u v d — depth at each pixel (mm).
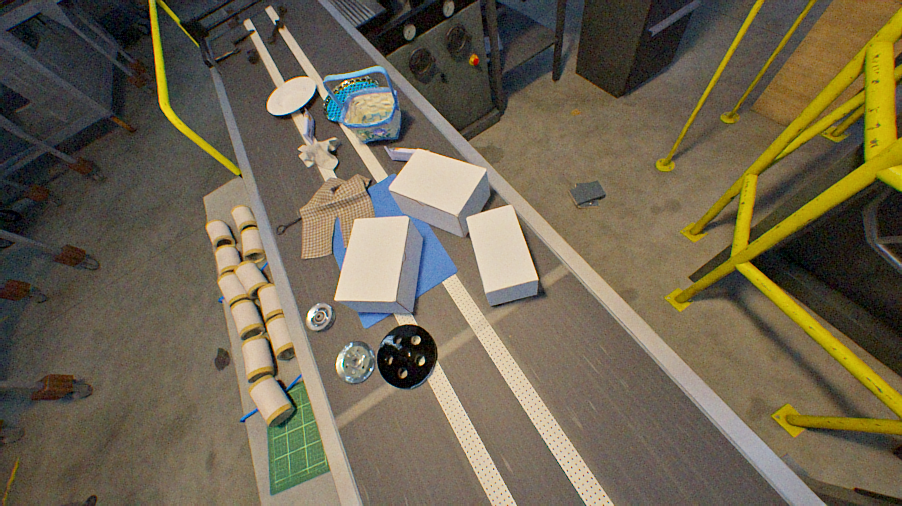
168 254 2499
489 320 722
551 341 671
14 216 3223
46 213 3205
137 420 1902
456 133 1017
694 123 1916
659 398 584
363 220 790
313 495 732
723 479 517
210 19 4514
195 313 2167
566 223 1820
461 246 825
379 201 955
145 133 3466
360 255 745
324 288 866
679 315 1478
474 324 726
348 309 820
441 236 853
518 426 617
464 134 2209
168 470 1720
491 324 717
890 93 688
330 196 976
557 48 2128
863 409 1196
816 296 1312
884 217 1036
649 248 1647
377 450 656
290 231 991
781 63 1961
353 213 952
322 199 993
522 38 2156
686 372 595
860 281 1202
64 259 2426
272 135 1245
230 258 1053
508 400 641
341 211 963
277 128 1258
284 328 883
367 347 750
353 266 735
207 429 1773
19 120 3011
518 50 2109
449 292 775
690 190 1735
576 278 718
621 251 1674
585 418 597
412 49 1625
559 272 733
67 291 2586
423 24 1563
